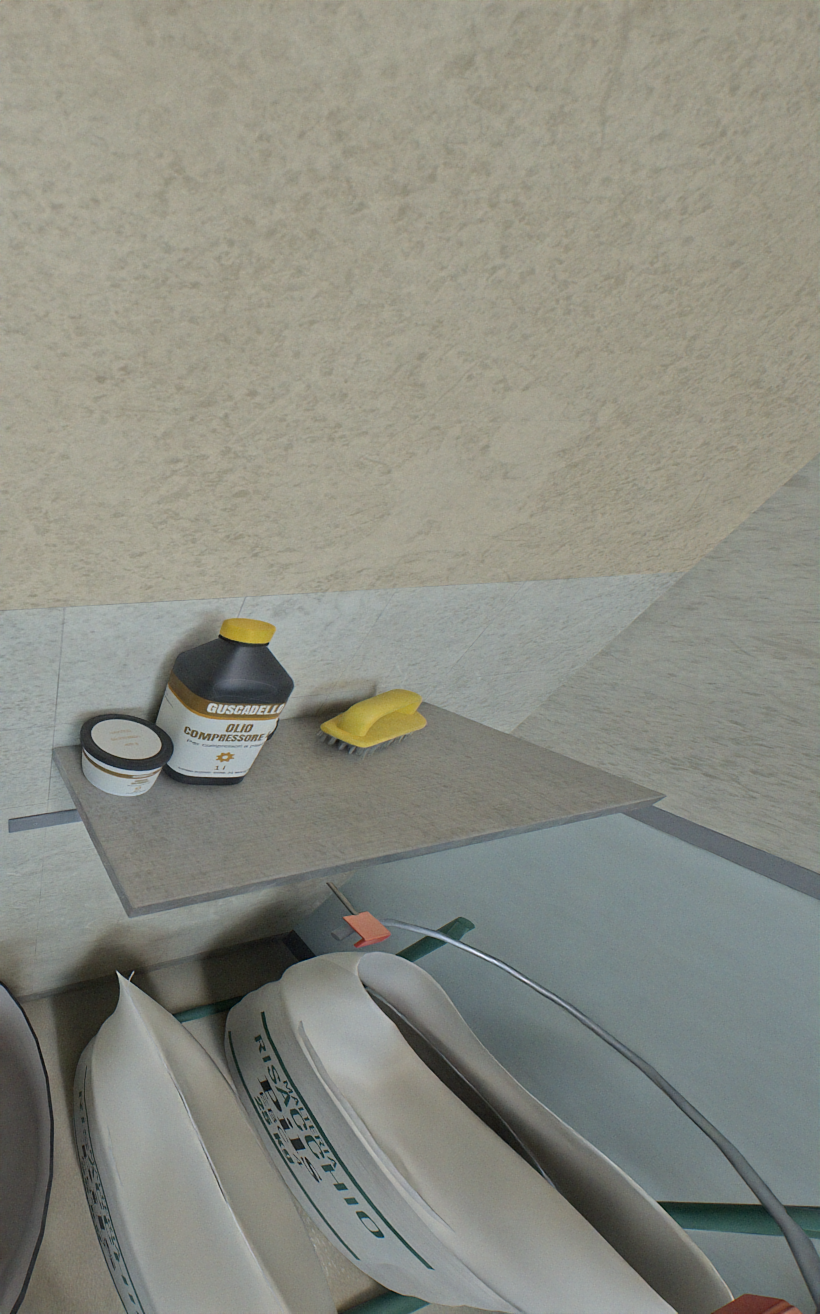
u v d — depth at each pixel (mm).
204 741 336
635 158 226
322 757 416
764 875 449
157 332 231
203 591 350
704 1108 508
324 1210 670
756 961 462
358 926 660
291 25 174
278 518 321
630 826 540
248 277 224
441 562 387
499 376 286
